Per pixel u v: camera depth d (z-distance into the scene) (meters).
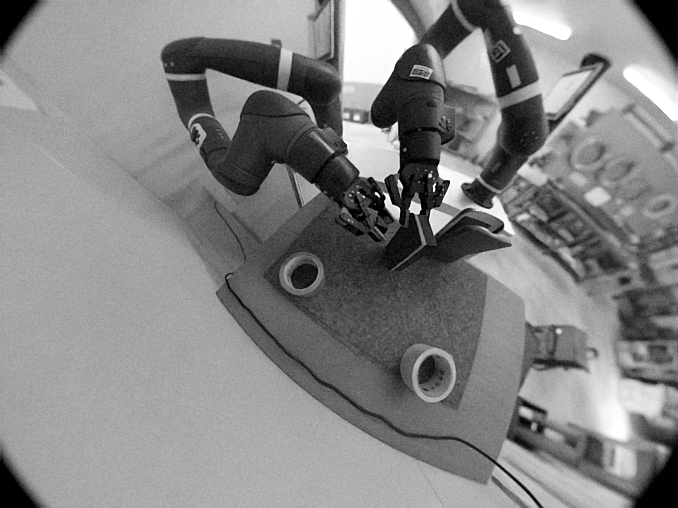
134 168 0.294
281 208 1.250
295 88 0.265
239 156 0.168
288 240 0.373
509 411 0.140
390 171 0.569
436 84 0.122
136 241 0.165
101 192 0.128
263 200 1.020
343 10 0.363
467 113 1.949
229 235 0.911
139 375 0.056
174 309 0.150
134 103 0.187
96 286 0.064
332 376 0.221
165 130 0.320
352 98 3.414
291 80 0.241
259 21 0.260
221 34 0.225
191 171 0.500
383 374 0.220
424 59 0.107
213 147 0.195
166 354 0.092
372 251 0.351
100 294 0.065
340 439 0.132
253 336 0.253
